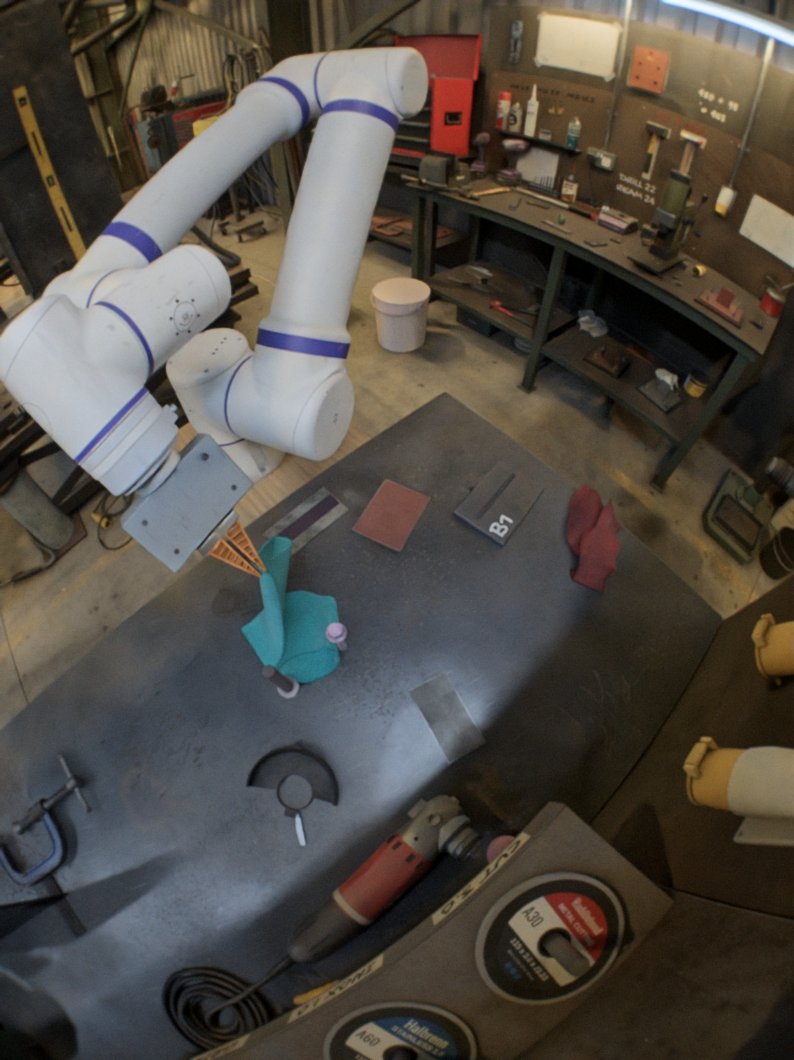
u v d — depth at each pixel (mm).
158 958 375
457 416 865
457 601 668
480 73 1547
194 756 545
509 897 234
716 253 1362
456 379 2248
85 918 389
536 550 711
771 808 184
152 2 1786
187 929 408
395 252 3108
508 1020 183
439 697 591
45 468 2017
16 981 280
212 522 431
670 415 1733
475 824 503
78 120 1069
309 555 710
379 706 589
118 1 1741
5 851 410
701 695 514
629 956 200
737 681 440
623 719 565
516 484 769
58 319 268
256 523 742
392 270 2926
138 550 1741
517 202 1566
